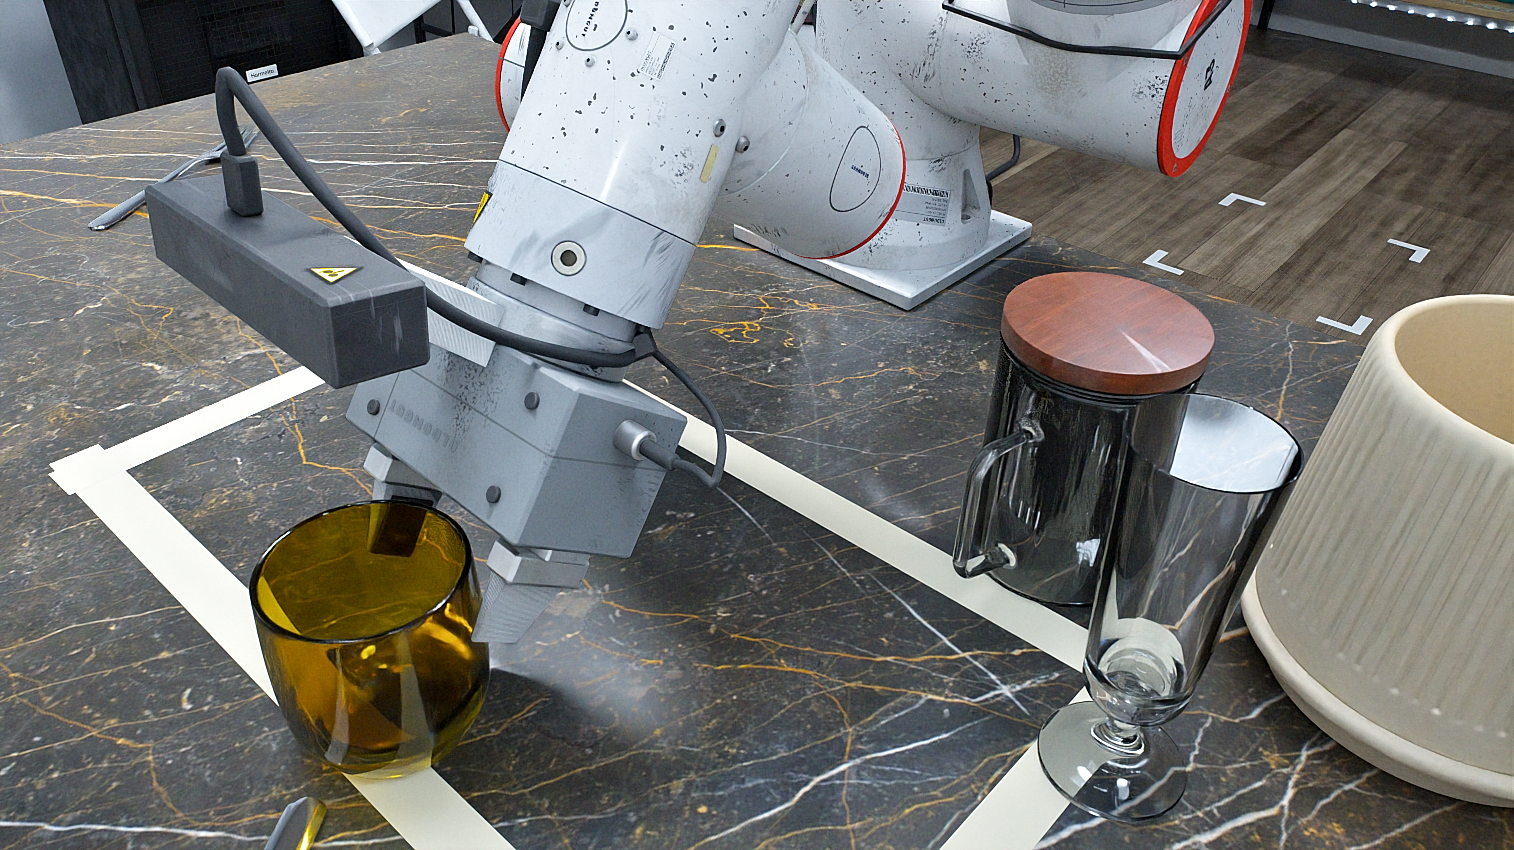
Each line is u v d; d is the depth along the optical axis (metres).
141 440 0.608
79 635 0.492
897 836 0.421
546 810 0.426
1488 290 2.539
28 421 0.620
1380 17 3.979
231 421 0.625
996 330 0.729
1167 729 0.465
